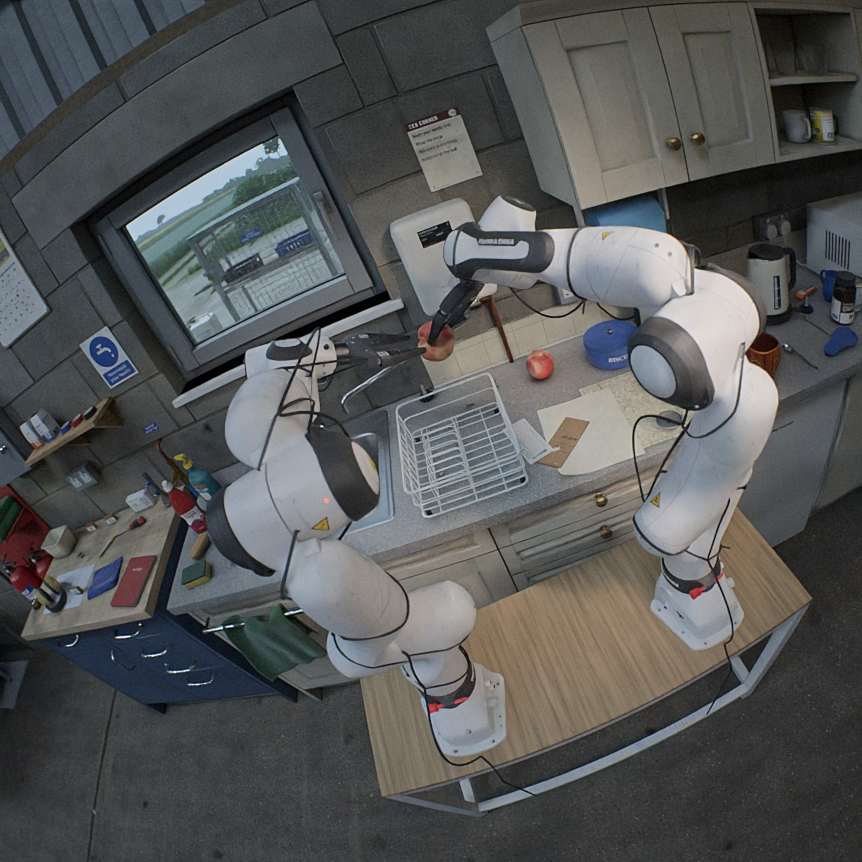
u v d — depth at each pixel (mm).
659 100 845
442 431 1413
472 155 1170
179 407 1526
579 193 980
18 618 2277
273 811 1421
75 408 1457
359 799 1405
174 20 928
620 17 723
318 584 500
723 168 948
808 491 1361
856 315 1107
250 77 957
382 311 1405
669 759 1180
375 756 870
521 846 1119
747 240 1381
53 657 2473
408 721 918
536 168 1183
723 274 506
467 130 1127
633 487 1189
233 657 1572
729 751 1108
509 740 817
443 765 815
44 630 1329
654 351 482
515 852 1107
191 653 1496
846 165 1192
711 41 748
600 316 1507
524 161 1194
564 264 606
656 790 1116
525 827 1170
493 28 889
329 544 534
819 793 844
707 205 1300
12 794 1575
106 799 1541
